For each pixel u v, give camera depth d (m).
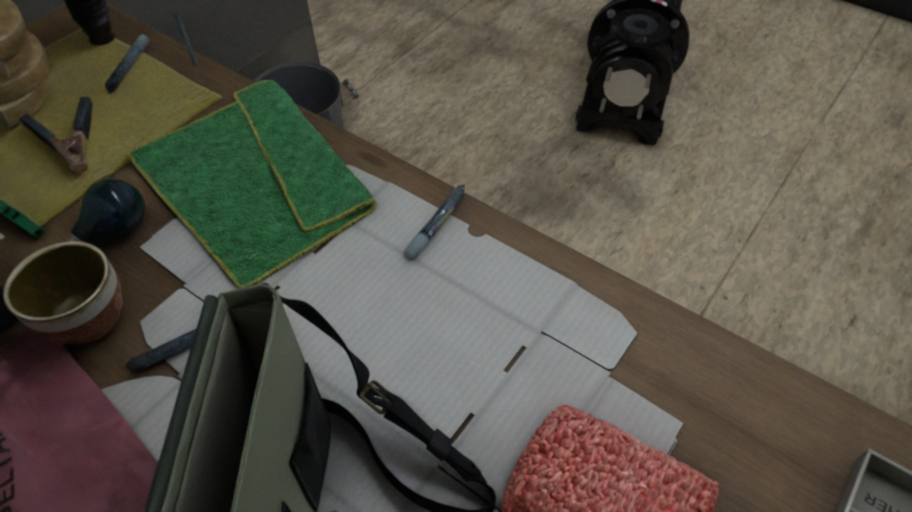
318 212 0.763
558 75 2.270
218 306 0.459
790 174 1.994
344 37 2.399
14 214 0.758
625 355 0.667
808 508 0.579
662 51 1.828
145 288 0.717
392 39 2.391
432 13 2.483
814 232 1.865
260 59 1.943
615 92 1.909
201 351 0.434
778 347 1.653
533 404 0.633
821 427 0.622
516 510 0.563
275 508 0.456
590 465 0.567
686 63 2.303
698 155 2.043
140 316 0.696
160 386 0.646
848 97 2.194
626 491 0.557
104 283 0.629
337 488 0.588
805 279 1.772
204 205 0.776
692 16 2.462
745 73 2.270
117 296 0.654
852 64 2.293
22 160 0.827
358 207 0.760
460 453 0.590
